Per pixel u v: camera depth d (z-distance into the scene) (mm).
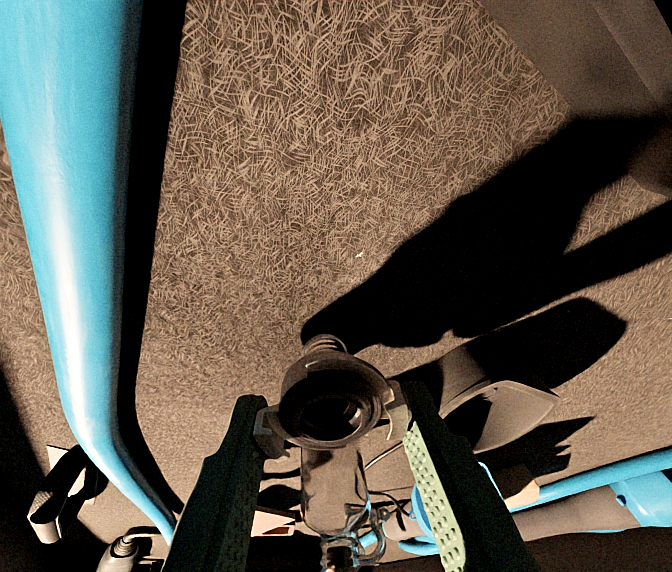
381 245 78
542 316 104
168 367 112
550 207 73
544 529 294
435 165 64
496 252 82
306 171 64
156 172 62
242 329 99
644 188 66
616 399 157
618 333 114
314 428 95
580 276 91
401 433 80
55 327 76
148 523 312
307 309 94
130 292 85
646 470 227
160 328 97
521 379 101
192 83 52
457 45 50
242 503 69
